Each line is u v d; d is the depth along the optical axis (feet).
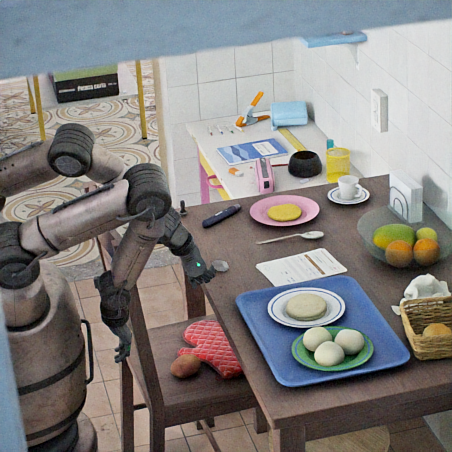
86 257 15.718
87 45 2.189
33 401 8.546
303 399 8.219
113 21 2.182
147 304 14.485
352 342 8.582
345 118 12.947
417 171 11.053
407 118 11.088
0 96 21.876
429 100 10.461
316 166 12.634
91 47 2.193
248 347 8.883
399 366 8.517
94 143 8.458
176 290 14.759
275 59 14.517
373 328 8.992
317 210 10.817
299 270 9.907
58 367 8.588
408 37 10.697
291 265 9.996
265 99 14.715
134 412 12.414
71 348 8.682
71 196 17.539
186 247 9.056
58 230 7.832
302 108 14.019
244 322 9.218
